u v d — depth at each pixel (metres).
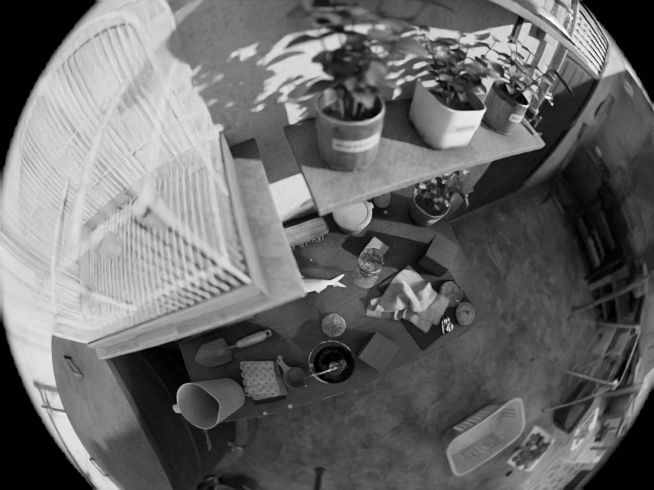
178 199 0.407
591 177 1.487
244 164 0.440
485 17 0.275
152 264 0.364
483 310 0.737
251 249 0.353
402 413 1.297
